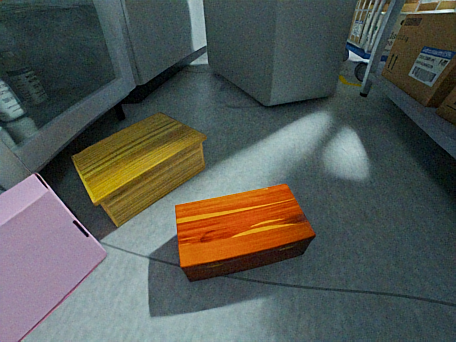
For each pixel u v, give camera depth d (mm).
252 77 857
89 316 307
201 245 323
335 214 447
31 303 271
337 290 323
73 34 631
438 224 393
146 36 840
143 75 887
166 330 295
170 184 517
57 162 669
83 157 484
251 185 533
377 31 927
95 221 469
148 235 438
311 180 532
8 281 235
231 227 345
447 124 469
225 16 883
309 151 624
